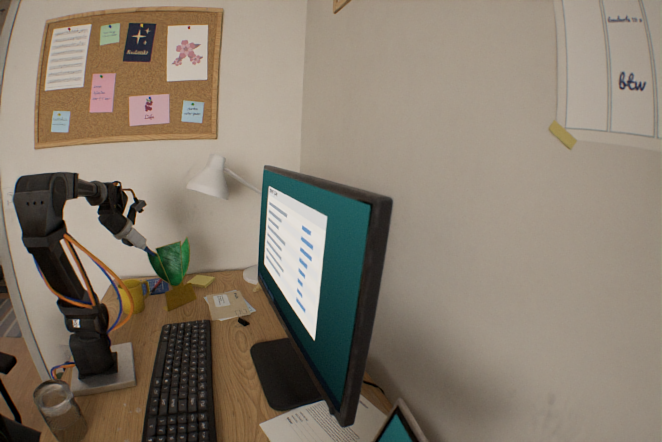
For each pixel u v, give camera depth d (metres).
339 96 0.844
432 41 0.474
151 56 0.897
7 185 0.771
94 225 0.964
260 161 1.162
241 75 1.050
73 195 0.431
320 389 0.440
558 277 0.308
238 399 0.543
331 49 0.874
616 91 0.217
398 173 0.610
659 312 0.187
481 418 0.410
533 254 0.341
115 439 0.386
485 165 0.406
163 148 1.008
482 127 0.403
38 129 0.782
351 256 0.355
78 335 0.490
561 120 0.288
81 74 0.806
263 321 0.835
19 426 0.427
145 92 0.924
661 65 0.157
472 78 0.407
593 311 0.263
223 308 0.877
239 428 0.473
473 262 0.439
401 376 0.627
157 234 1.071
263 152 1.157
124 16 0.811
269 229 0.708
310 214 0.472
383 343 0.695
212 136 1.053
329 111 0.917
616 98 0.219
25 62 0.688
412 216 0.576
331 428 0.490
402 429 0.268
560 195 0.302
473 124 0.418
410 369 0.596
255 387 0.582
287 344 0.720
